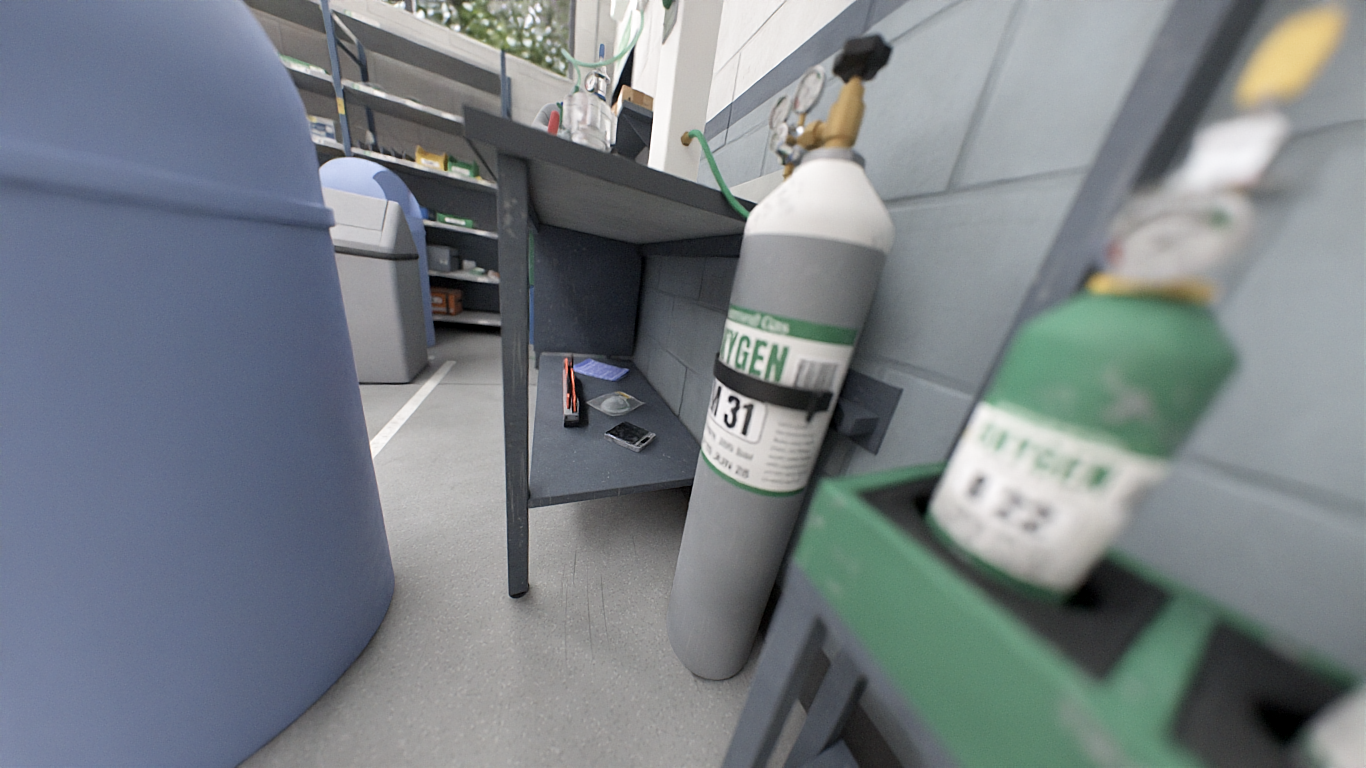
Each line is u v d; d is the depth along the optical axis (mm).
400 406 1355
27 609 276
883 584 208
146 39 259
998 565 201
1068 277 263
